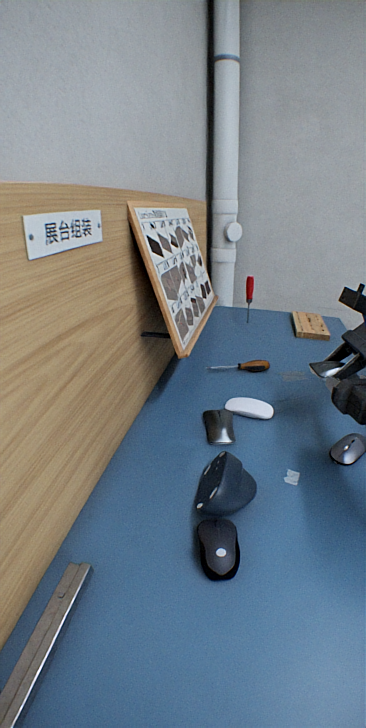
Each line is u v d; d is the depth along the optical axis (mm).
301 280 1429
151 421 671
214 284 1414
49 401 363
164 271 610
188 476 533
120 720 208
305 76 961
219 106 1016
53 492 381
